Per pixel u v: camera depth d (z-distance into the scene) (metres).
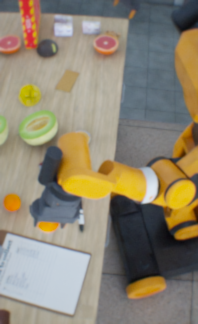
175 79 2.930
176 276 2.141
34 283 1.252
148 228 2.115
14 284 1.248
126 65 2.997
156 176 0.984
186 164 0.988
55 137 1.567
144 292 2.059
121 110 2.757
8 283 1.249
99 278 1.271
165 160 1.013
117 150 2.584
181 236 1.965
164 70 2.978
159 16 3.349
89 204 1.415
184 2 1.247
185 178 0.950
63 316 1.200
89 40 1.878
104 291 2.095
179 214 1.723
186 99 1.285
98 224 1.375
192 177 0.969
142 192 0.935
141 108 2.770
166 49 3.110
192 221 1.946
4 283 1.248
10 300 1.222
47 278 1.263
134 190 0.927
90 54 1.824
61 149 0.872
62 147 0.871
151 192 0.944
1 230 1.351
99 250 1.324
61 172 0.848
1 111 1.636
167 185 0.946
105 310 2.037
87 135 1.555
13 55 1.819
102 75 1.751
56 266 1.286
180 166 0.992
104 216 1.391
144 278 1.991
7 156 1.517
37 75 1.748
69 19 1.877
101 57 1.814
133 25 3.266
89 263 1.298
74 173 0.819
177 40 3.176
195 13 1.186
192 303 2.056
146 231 2.085
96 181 0.835
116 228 2.128
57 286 1.249
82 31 1.915
